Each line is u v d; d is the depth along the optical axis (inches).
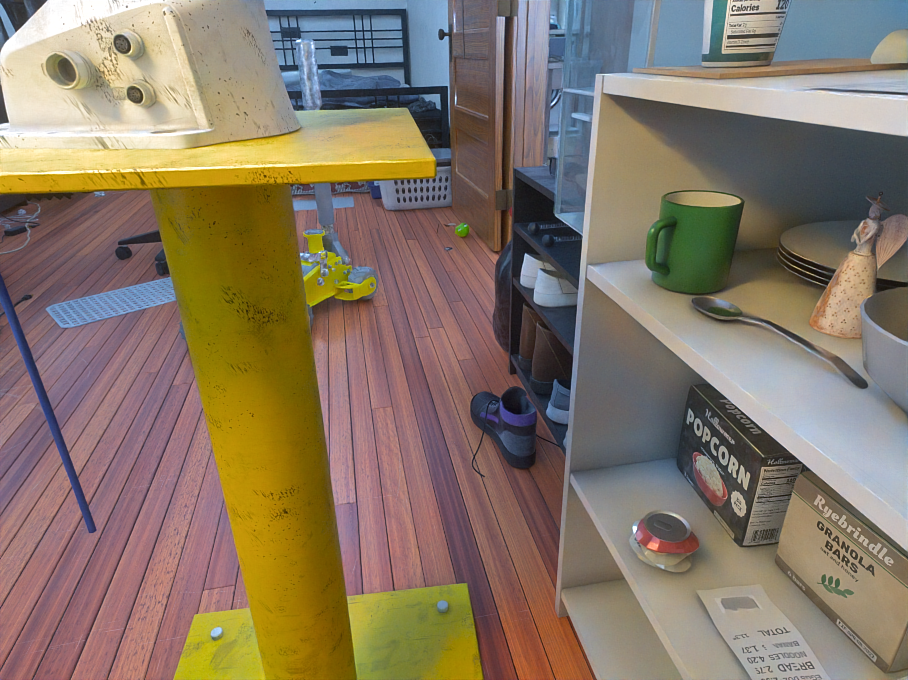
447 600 41.45
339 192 160.73
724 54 23.33
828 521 25.36
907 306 18.49
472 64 112.93
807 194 30.17
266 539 24.35
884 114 13.12
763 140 28.50
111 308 91.17
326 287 87.23
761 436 28.75
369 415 63.31
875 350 16.30
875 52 23.19
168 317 88.02
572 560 38.47
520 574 43.94
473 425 61.19
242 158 14.68
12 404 67.20
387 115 23.22
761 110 16.71
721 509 30.95
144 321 86.90
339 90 147.66
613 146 27.27
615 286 26.78
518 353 66.32
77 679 37.77
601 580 39.78
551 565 44.63
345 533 48.03
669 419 34.88
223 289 19.58
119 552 46.99
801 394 18.35
